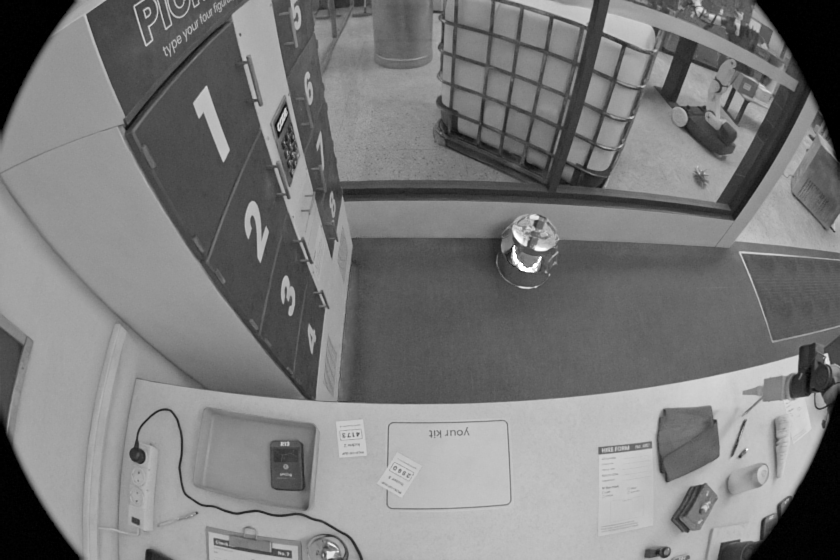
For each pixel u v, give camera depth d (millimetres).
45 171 365
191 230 520
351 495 698
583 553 606
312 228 1250
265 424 771
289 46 872
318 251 1335
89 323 649
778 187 2702
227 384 1129
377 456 746
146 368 871
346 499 693
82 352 615
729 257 2168
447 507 685
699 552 548
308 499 686
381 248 2187
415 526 663
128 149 369
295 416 789
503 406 803
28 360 429
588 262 2135
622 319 1929
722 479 645
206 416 747
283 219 959
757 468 546
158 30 346
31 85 243
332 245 1566
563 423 775
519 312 1965
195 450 728
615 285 2048
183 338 836
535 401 806
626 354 1817
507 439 762
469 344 1873
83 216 458
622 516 641
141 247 534
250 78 673
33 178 369
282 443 734
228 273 654
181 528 617
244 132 684
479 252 2170
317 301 1323
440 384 1765
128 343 800
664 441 718
